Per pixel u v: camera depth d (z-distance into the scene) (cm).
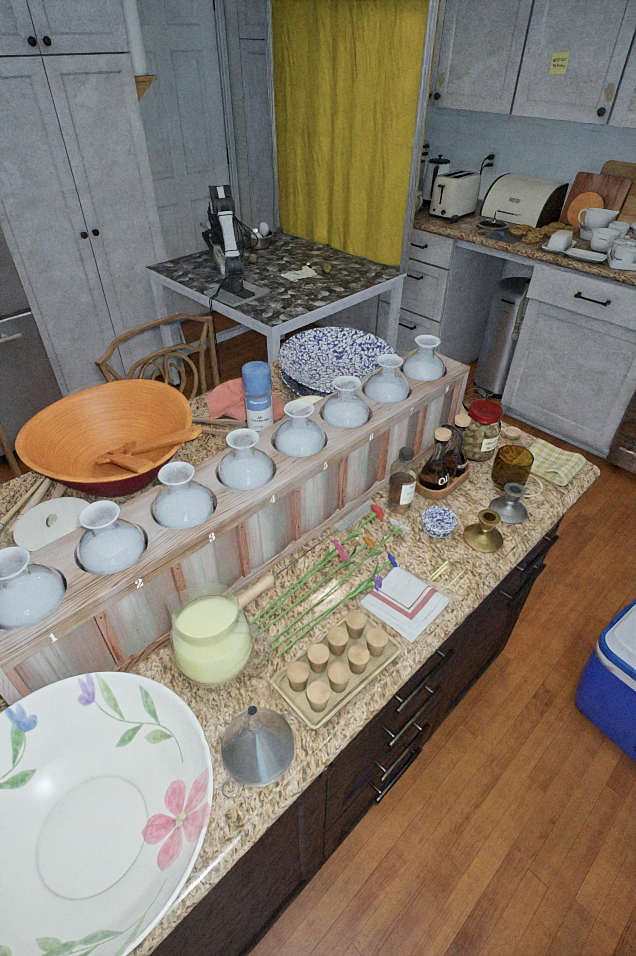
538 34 228.0
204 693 81.8
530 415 282.2
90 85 228.7
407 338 319.8
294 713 79.4
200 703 80.6
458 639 116.3
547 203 261.6
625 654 146.7
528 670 183.1
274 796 71.4
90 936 56.7
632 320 221.2
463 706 173.4
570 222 268.6
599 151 258.0
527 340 263.8
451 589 96.9
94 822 67.6
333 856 142.2
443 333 304.8
